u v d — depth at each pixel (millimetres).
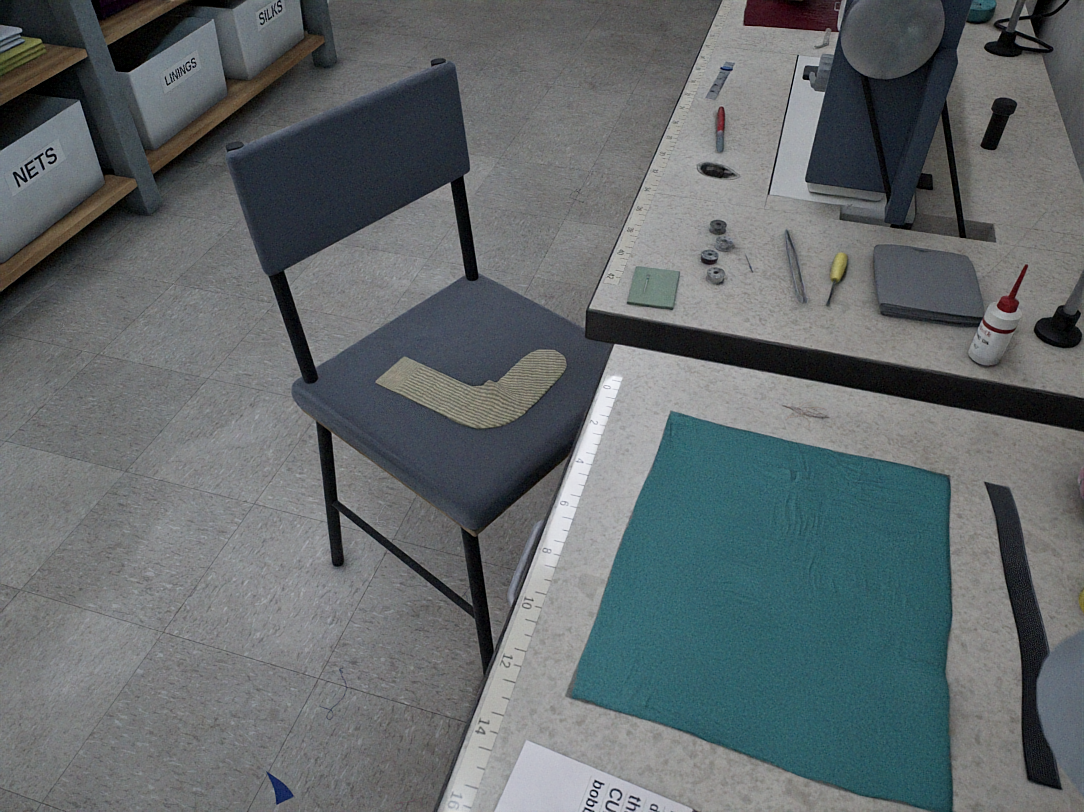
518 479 1105
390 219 2474
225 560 1592
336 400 1203
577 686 587
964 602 636
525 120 2946
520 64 3306
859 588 645
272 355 2027
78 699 1390
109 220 2477
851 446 754
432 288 2223
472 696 1391
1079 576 653
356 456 1785
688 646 608
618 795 533
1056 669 287
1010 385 815
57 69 2084
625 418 781
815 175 1047
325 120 1070
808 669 596
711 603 635
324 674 1421
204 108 2707
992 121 1141
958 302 883
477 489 1081
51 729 1353
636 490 718
